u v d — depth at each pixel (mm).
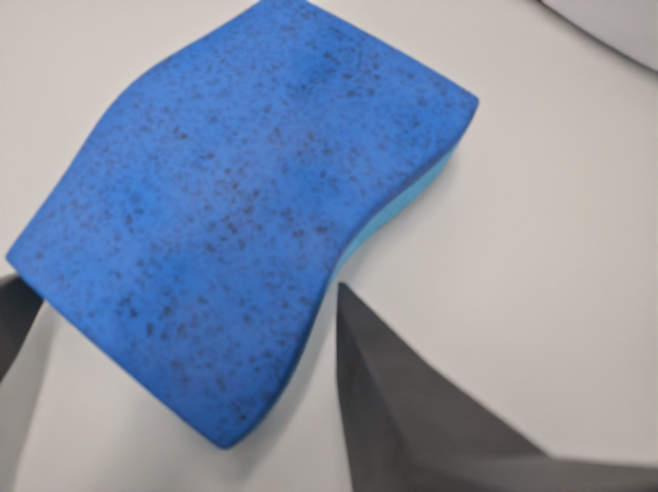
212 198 94
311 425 104
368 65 107
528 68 145
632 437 105
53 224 91
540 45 149
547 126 137
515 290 118
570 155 133
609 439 105
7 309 91
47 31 143
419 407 55
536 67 145
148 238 90
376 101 104
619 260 122
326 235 92
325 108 102
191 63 106
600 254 122
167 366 82
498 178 129
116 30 144
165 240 90
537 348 112
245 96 103
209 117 101
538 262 121
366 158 98
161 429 103
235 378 82
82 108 132
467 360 111
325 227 93
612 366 111
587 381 110
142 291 86
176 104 102
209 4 149
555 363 111
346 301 89
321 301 93
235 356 83
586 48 150
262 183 95
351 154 99
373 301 115
